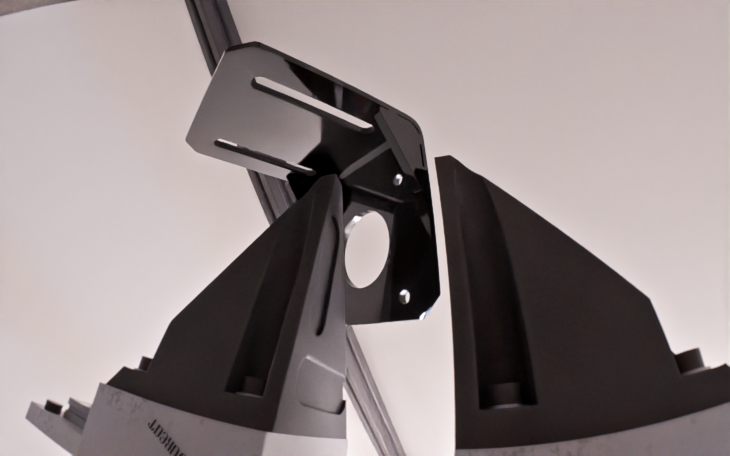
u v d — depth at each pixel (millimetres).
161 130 269
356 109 81
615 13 109
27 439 159
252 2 268
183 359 55
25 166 193
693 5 82
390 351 332
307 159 103
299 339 53
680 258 120
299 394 51
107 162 236
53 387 183
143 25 261
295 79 72
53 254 202
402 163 77
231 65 69
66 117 216
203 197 291
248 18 279
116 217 238
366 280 311
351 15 210
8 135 185
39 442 164
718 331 107
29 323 182
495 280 52
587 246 159
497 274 52
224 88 75
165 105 273
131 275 241
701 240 109
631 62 113
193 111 291
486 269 54
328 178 86
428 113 202
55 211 206
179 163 279
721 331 105
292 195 114
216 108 82
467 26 163
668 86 104
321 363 60
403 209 81
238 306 62
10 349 168
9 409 156
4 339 167
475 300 50
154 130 265
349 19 212
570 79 137
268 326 62
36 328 184
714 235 103
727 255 99
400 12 186
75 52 220
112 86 242
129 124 251
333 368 65
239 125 88
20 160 190
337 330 70
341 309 75
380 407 383
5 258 177
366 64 219
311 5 228
